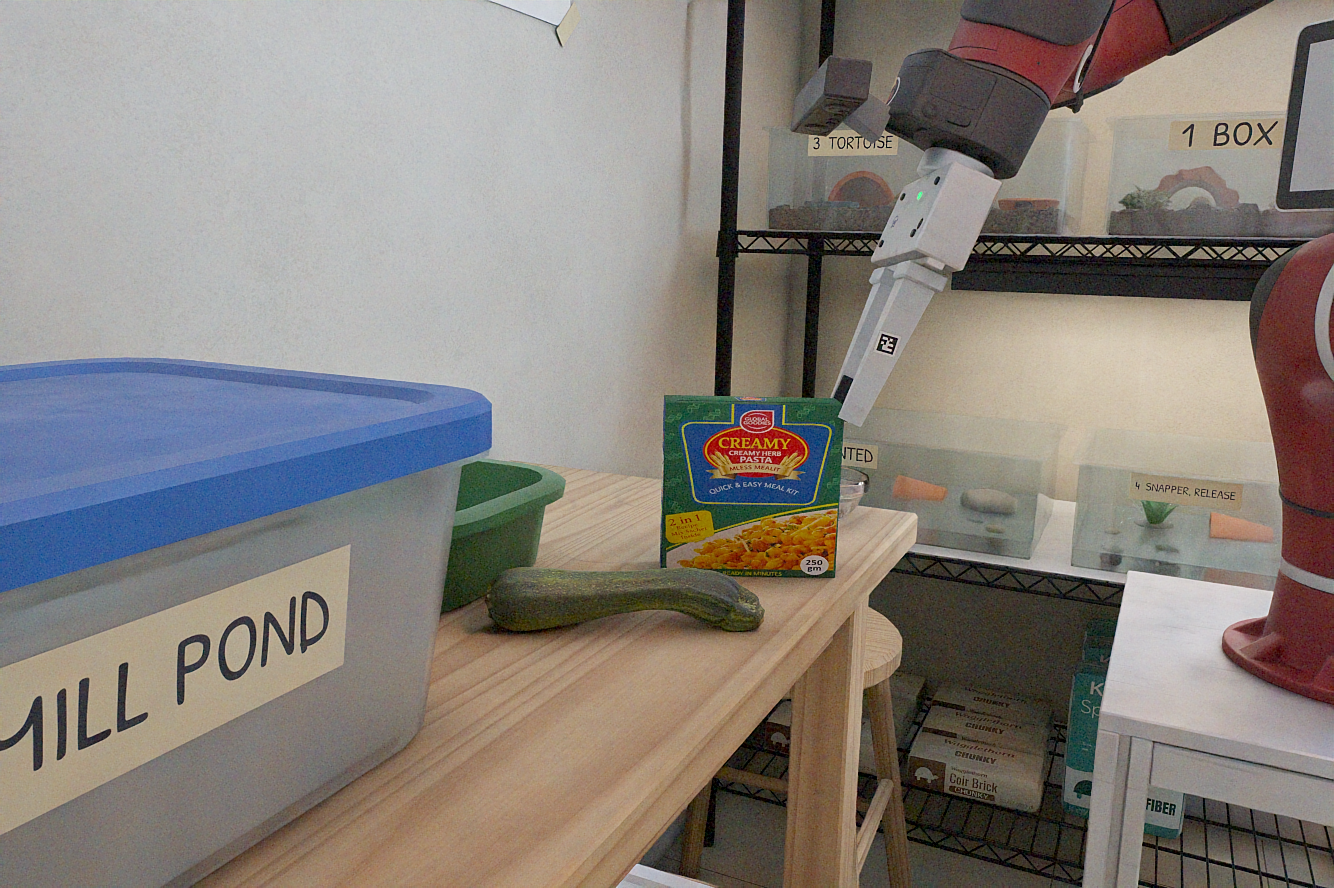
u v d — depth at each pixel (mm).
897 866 1493
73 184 705
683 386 1633
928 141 767
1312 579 903
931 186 735
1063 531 1645
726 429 757
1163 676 911
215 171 805
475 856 421
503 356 1178
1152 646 979
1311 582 904
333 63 903
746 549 774
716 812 1846
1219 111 1688
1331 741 800
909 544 955
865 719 1782
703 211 1634
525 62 1160
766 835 1779
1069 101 864
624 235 1408
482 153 1106
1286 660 923
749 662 621
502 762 496
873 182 1696
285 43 854
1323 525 892
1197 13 825
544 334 1252
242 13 814
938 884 1658
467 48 1066
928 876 1678
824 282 2006
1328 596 892
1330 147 923
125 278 745
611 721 541
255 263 848
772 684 627
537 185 1206
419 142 1014
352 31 920
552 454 1296
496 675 594
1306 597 908
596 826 445
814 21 1939
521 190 1178
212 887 399
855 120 749
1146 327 1780
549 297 1253
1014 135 728
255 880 403
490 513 679
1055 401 1860
